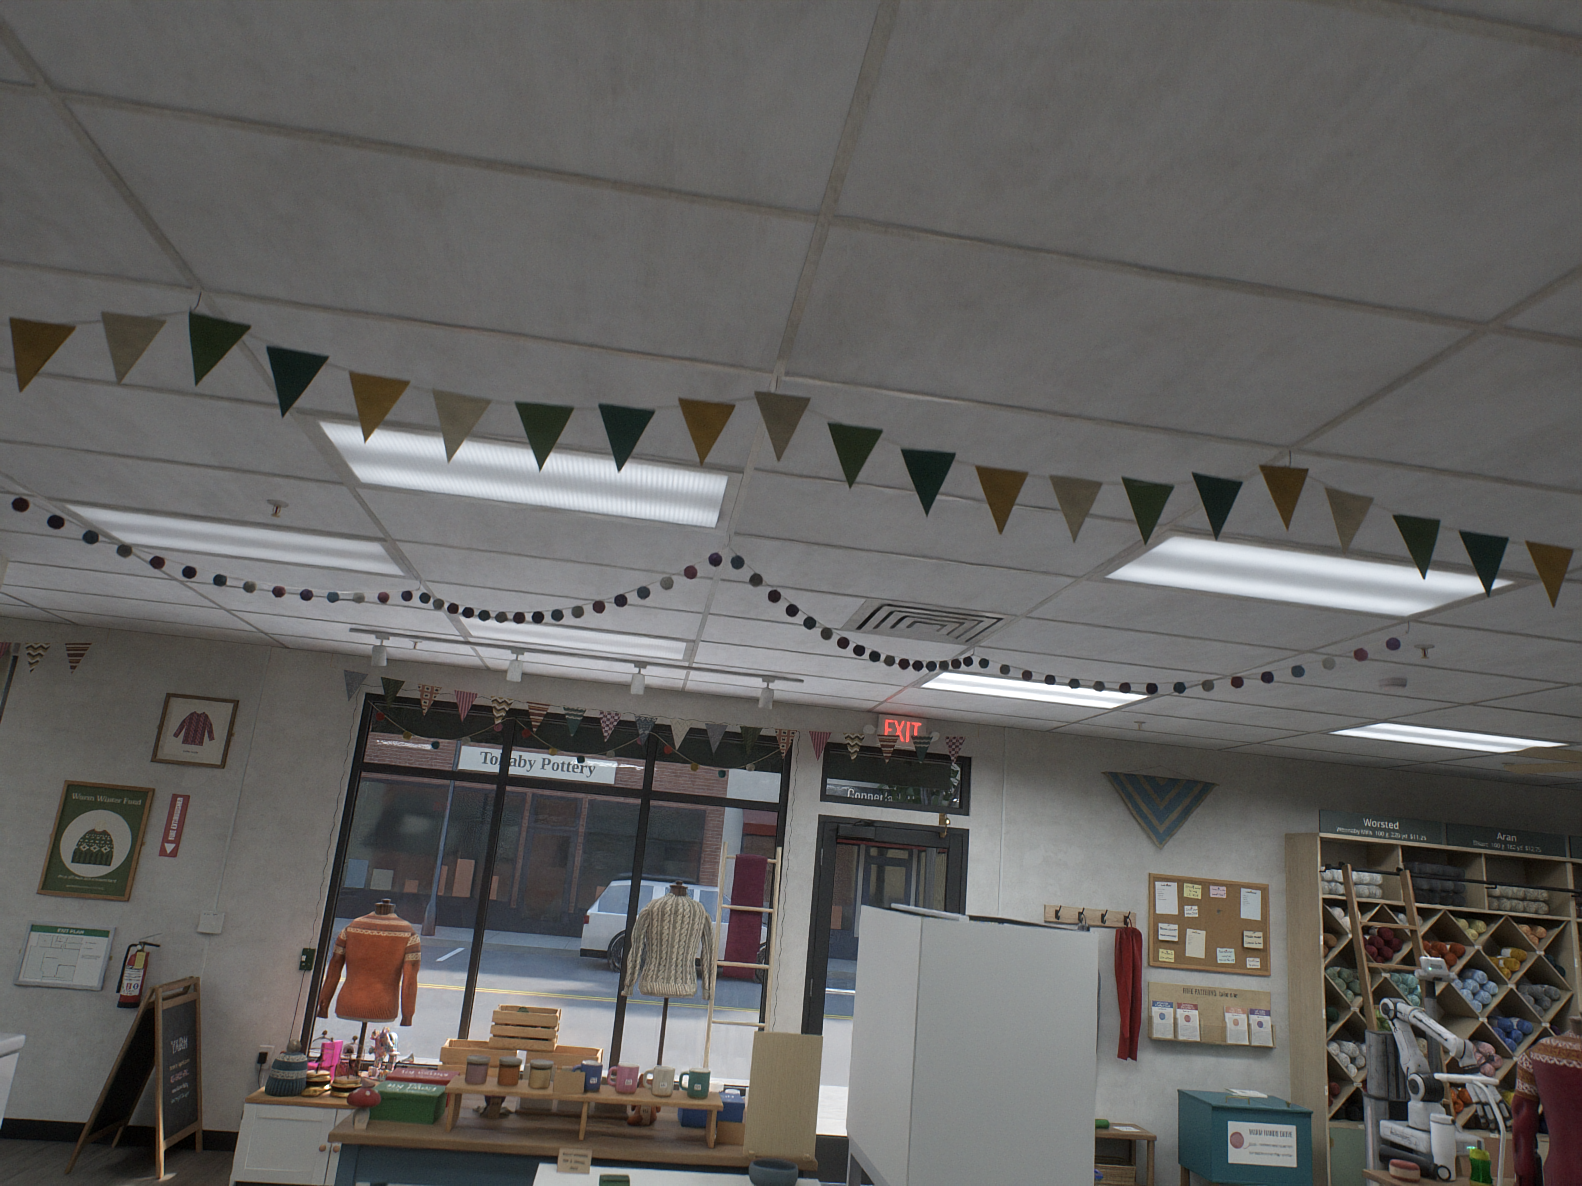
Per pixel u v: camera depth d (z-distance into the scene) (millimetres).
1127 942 6905
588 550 3927
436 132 1682
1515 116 1448
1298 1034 6916
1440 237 1715
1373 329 1997
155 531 4199
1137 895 7081
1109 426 2498
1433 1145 4642
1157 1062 6849
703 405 2355
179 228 2025
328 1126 5408
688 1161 3827
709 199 1783
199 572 4854
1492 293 1851
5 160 1859
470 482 3290
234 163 1810
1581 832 7640
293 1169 5349
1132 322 2049
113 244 2103
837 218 1802
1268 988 7061
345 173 1809
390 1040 6122
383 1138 3708
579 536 3763
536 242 1963
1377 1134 5015
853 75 1483
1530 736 5848
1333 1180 6480
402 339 2394
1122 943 6898
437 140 1701
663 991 6100
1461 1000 6925
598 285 2092
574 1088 3942
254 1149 5345
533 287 2121
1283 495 2512
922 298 2032
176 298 2301
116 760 6398
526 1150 3762
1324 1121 6566
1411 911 6763
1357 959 6610
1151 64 1416
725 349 2304
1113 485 2861
